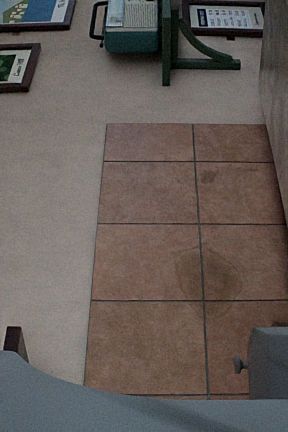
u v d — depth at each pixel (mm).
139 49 1797
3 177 1515
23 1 2176
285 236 1362
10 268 1312
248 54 1918
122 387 1105
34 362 1151
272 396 153
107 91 1770
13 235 1379
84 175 1518
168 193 1459
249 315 1215
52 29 2025
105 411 96
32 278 1294
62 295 1263
